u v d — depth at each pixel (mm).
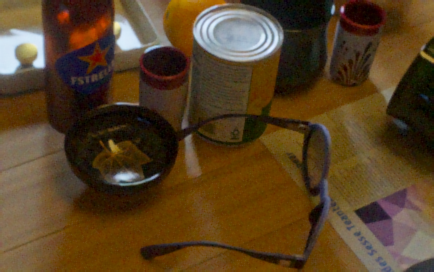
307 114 886
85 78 784
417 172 846
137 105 816
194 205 796
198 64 802
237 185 816
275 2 921
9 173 802
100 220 776
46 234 761
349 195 819
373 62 947
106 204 788
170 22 890
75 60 769
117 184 752
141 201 794
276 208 802
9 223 765
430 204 821
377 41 883
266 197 810
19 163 811
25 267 737
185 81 807
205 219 787
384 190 827
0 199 781
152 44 892
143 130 820
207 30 802
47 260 743
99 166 801
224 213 793
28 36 921
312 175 832
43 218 772
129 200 794
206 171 824
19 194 787
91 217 777
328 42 962
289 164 838
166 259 755
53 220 771
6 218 768
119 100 876
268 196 811
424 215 811
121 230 771
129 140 820
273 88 830
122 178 795
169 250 737
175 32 889
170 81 793
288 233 785
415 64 814
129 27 945
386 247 783
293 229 788
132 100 877
